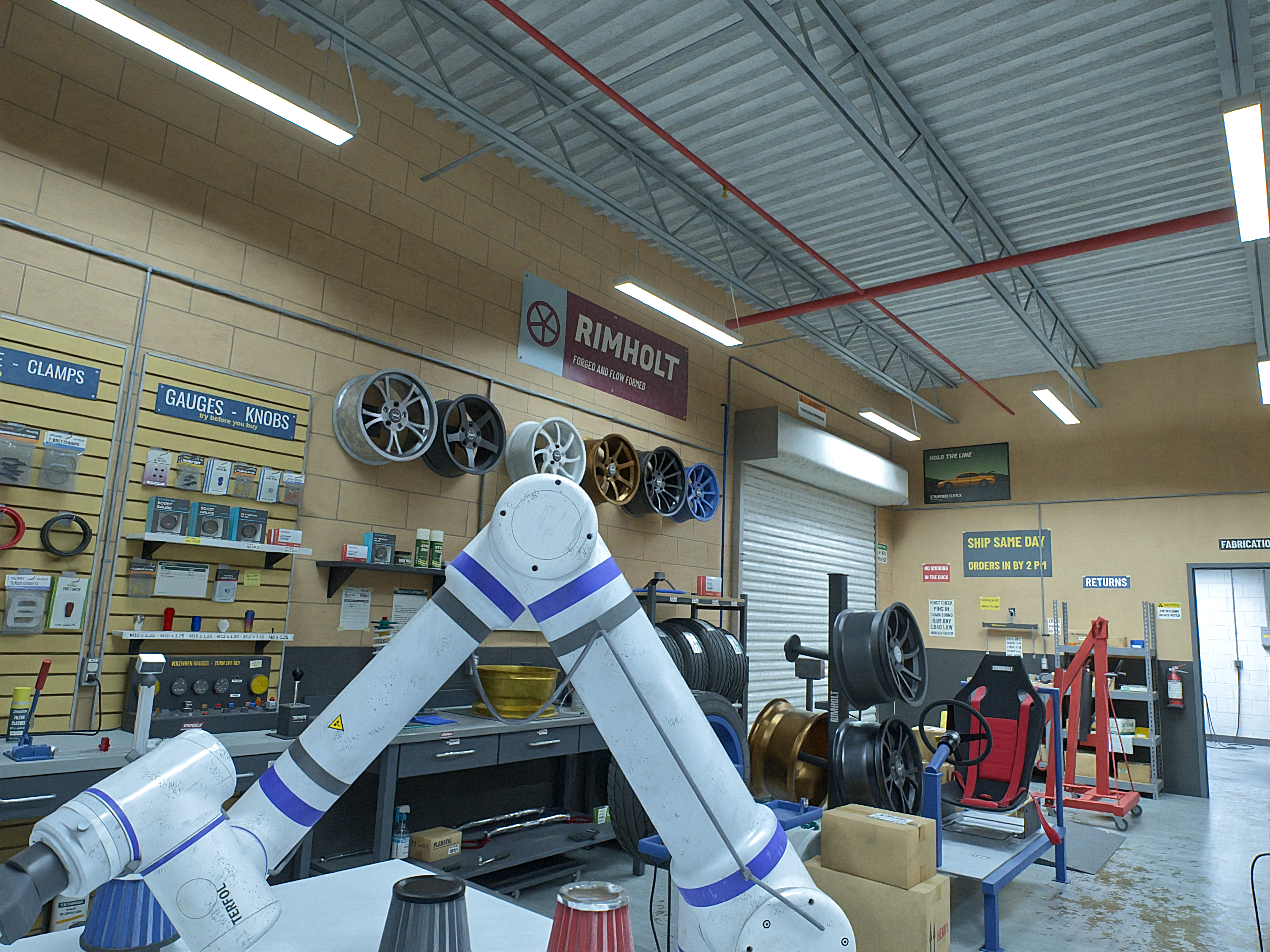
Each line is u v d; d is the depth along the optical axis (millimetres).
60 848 826
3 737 2798
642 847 2520
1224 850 5446
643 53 4077
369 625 4083
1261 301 5610
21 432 2924
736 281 5627
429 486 4436
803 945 980
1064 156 4757
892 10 3722
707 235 5991
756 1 3059
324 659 3880
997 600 8645
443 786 4352
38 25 3131
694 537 6353
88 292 3210
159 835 896
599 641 1016
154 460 3292
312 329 3964
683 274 6518
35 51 3118
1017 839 4251
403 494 4302
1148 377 8073
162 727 2993
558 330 5314
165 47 2785
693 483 6048
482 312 4830
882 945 2906
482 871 3666
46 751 2513
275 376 3798
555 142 4885
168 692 3215
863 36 3855
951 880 4625
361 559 3840
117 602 3192
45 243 3104
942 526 9143
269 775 1076
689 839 1010
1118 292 6652
